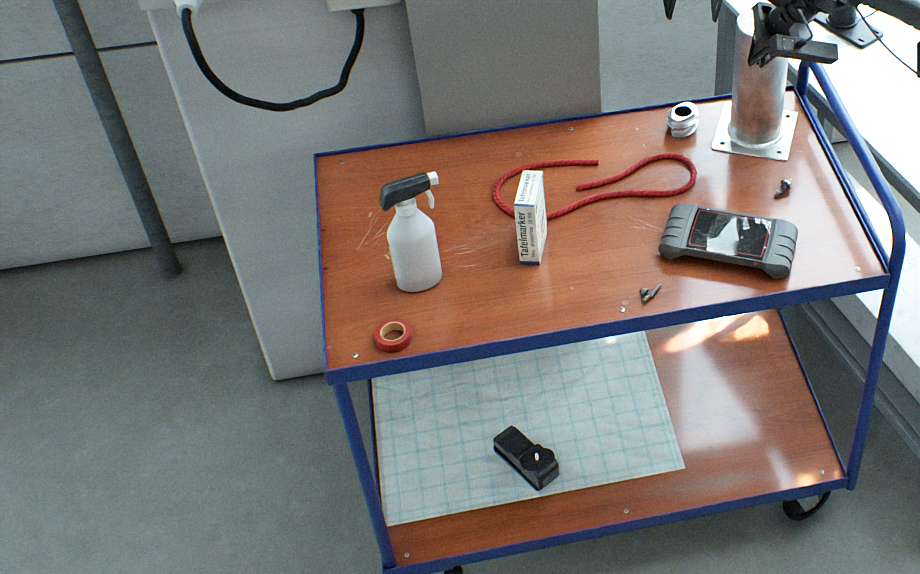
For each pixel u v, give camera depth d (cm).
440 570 246.0
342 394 202.4
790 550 267.6
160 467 282.4
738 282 212.5
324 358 198.9
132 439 288.0
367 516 273.3
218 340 309.9
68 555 266.0
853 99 248.7
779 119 236.0
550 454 253.2
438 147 238.0
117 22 284.4
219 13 227.1
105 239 327.4
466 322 205.7
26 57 285.6
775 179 231.7
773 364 279.6
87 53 274.6
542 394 273.0
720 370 278.3
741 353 281.9
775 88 228.9
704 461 260.5
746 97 230.4
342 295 209.9
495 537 247.1
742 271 214.4
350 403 205.1
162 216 326.5
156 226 313.0
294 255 272.7
